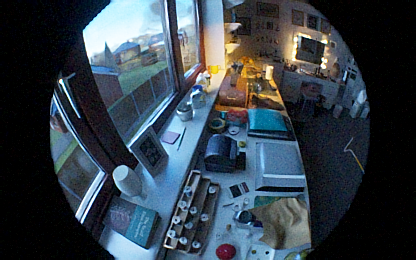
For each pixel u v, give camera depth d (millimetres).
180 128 771
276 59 2425
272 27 2111
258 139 818
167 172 556
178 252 377
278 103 1035
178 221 377
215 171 660
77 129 286
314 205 1150
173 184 512
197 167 696
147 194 474
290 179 524
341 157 1566
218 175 653
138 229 327
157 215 387
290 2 1659
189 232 409
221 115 972
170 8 612
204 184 567
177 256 363
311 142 1904
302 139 1977
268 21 2110
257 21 2175
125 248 292
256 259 334
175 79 914
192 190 511
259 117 831
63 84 194
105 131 395
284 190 550
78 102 276
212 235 435
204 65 1496
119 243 301
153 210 386
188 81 1131
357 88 2182
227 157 582
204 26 1240
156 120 734
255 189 570
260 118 822
